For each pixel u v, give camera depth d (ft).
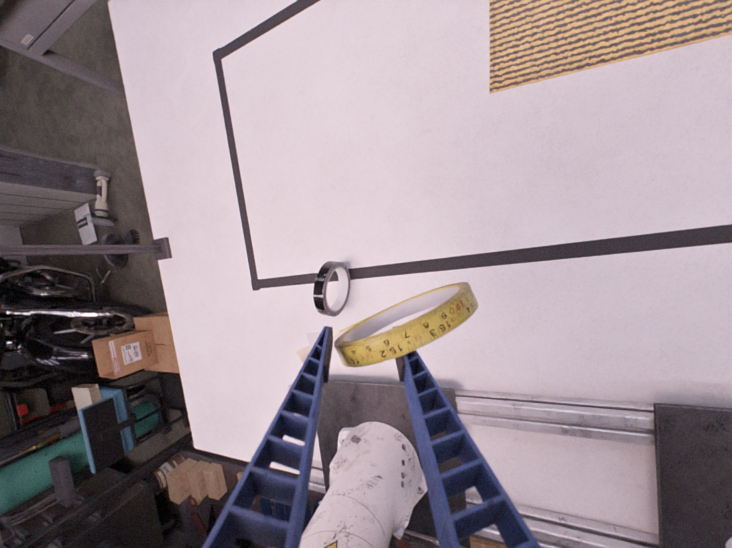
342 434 1.675
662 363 1.177
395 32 1.427
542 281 1.312
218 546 0.208
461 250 1.439
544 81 1.210
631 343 1.209
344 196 1.663
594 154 1.176
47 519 6.047
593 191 1.193
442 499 0.231
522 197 1.300
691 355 1.137
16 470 4.784
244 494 0.241
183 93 2.078
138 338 4.860
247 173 1.935
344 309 1.766
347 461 1.397
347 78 1.560
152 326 5.061
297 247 1.848
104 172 6.452
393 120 1.490
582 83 1.161
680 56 1.039
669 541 1.125
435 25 1.350
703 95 1.029
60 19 2.606
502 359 1.429
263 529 0.219
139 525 6.471
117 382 7.784
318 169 1.709
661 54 1.058
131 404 6.992
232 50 1.848
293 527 0.210
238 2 1.781
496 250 1.373
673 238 1.112
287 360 2.014
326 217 1.731
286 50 1.689
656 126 1.089
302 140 1.727
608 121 1.144
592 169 1.185
